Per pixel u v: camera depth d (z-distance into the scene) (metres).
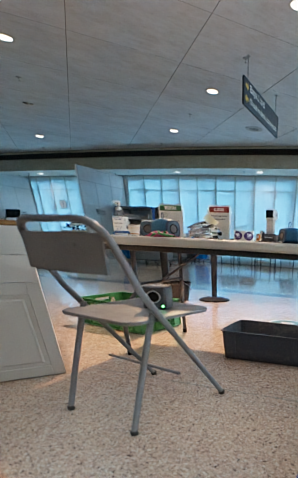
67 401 1.303
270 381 1.624
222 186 8.968
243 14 3.097
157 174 9.154
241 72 4.231
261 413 1.318
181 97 5.104
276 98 4.965
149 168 8.433
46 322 1.413
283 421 1.270
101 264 0.824
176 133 6.927
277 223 9.139
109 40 3.627
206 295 3.980
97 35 3.538
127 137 7.348
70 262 0.855
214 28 3.338
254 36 3.441
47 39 3.639
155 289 1.118
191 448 1.068
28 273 1.291
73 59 4.064
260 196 8.871
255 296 4.119
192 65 4.112
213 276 3.532
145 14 3.159
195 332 2.377
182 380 1.569
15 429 1.094
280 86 4.564
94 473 0.921
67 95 5.174
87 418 1.194
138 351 1.920
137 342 2.080
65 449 1.013
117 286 4.328
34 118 6.285
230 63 4.021
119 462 0.975
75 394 1.236
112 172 9.110
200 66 4.129
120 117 6.096
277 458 1.049
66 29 3.443
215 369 1.727
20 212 10.258
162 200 9.565
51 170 9.105
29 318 1.372
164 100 5.246
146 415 1.244
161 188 9.388
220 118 5.938
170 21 3.254
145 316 1.045
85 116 6.101
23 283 1.297
